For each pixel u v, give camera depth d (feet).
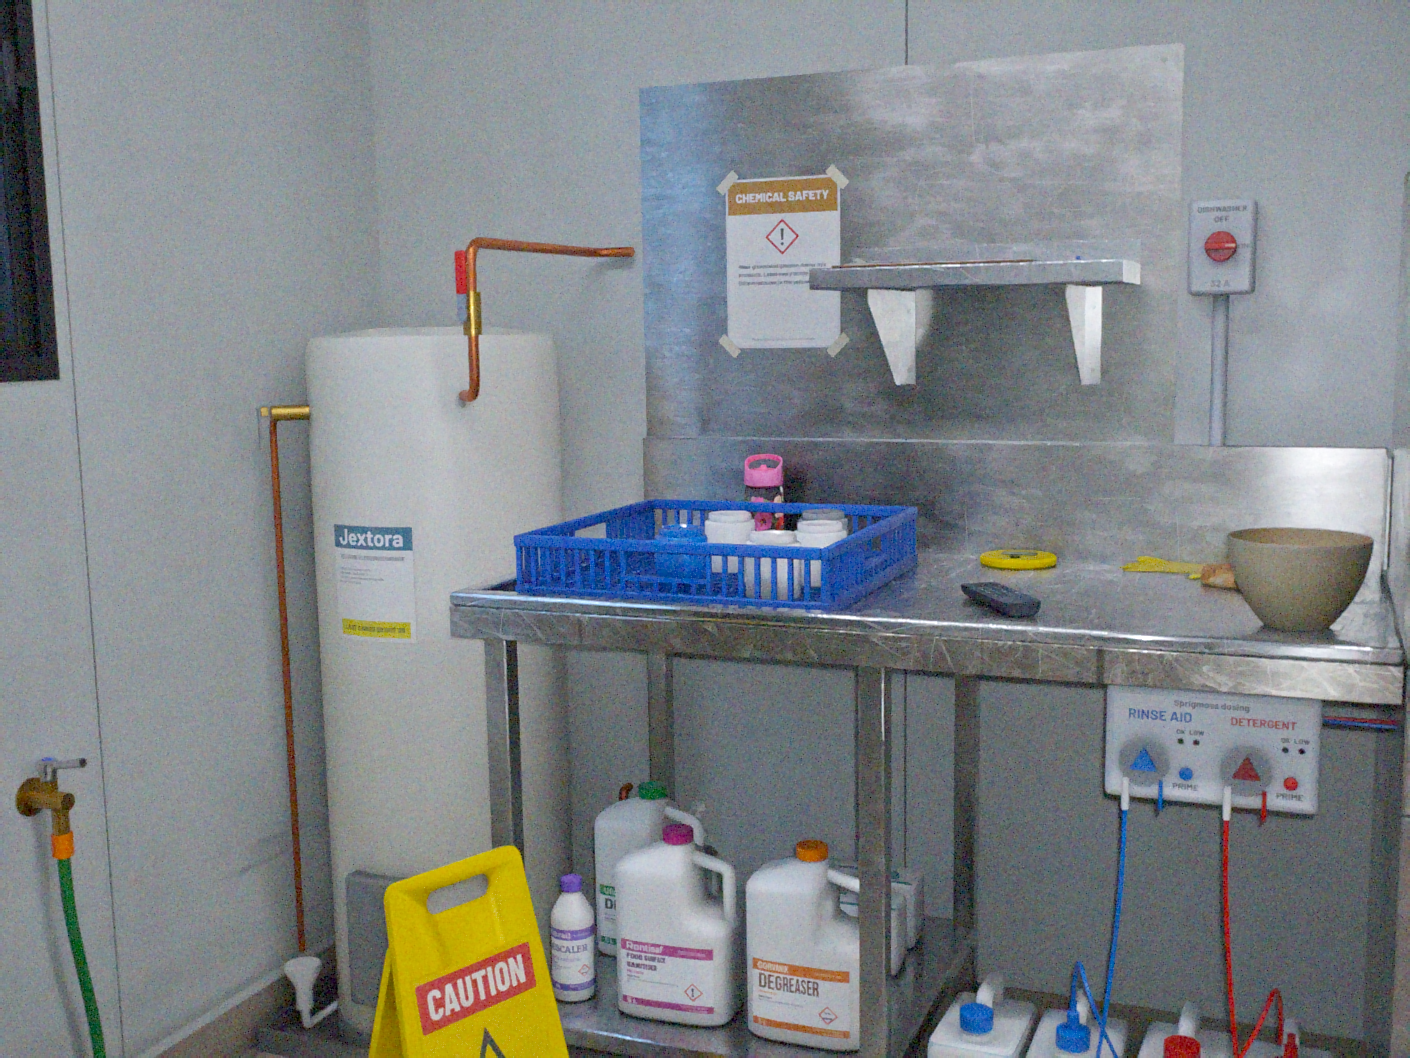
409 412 8.190
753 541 7.097
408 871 8.558
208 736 8.581
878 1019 6.880
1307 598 6.255
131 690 8.006
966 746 8.557
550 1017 6.734
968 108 8.367
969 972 8.731
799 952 7.228
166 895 8.310
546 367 8.652
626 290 9.315
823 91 8.668
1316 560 6.181
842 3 8.564
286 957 9.317
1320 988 8.276
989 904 8.942
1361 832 8.086
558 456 8.891
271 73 8.881
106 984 7.915
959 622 6.354
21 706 7.324
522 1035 6.606
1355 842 8.104
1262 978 8.389
